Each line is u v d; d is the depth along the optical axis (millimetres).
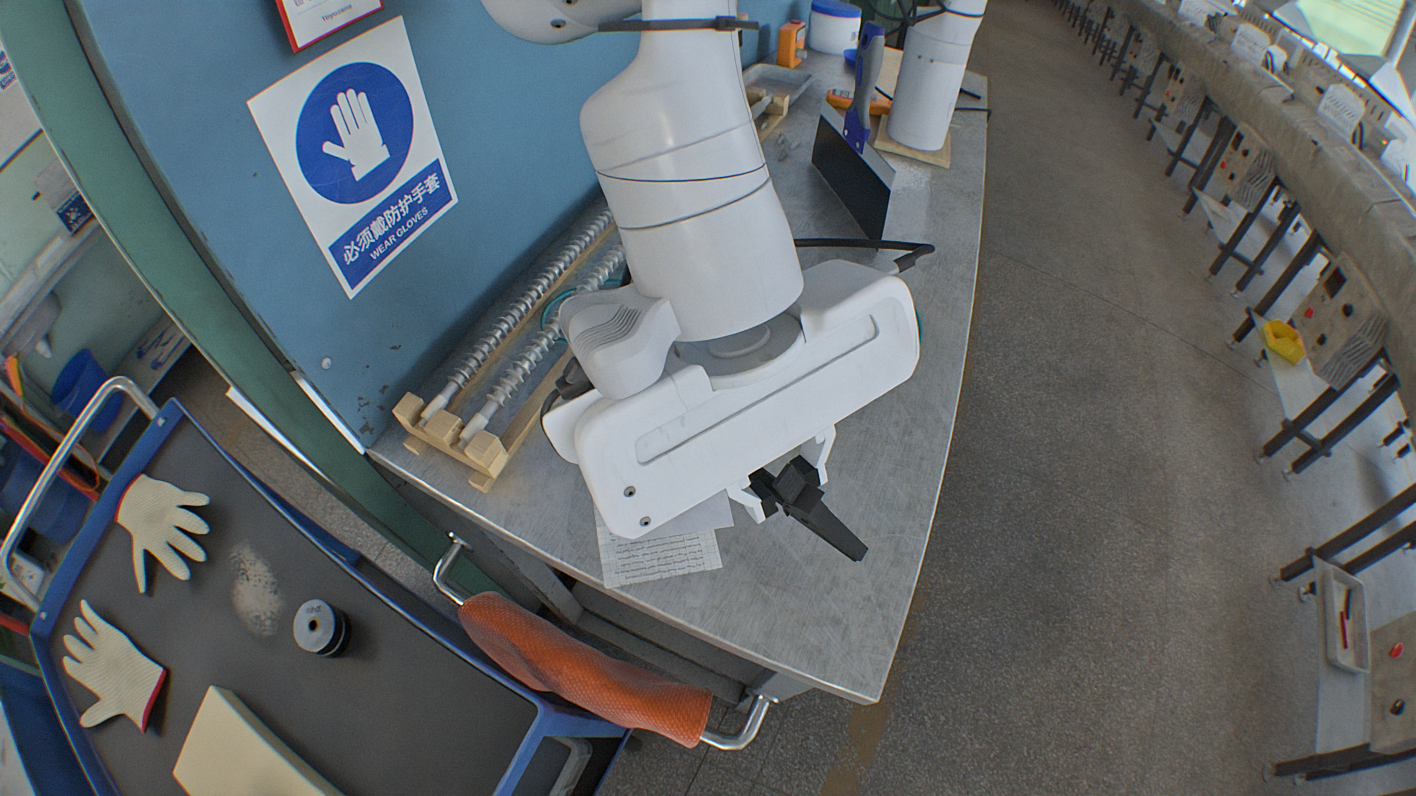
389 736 352
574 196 567
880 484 399
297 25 190
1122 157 2663
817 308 246
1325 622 763
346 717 356
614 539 375
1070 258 1925
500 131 417
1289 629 972
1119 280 1867
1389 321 672
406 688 377
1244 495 1265
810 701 1043
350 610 412
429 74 318
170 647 362
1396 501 603
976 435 1421
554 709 409
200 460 495
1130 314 1745
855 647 330
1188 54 2012
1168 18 2249
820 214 595
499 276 504
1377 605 913
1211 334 1714
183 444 508
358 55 256
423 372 451
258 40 188
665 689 416
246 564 426
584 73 482
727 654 942
